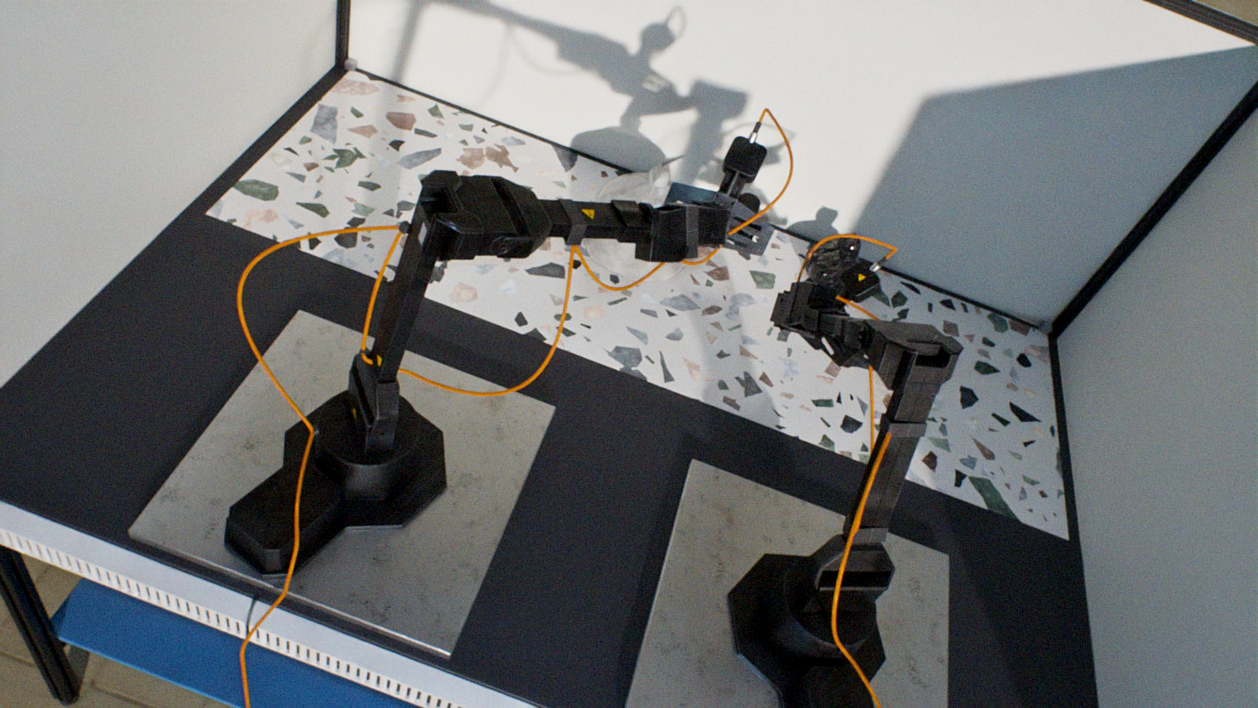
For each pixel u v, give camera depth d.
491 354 1.407
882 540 1.080
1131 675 1.218
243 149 1.564
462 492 1.215
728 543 1.267
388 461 1.122
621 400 1.411
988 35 1.465
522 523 1.225
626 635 1.155
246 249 1.424
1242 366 1.229
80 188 1.175
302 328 1.328
